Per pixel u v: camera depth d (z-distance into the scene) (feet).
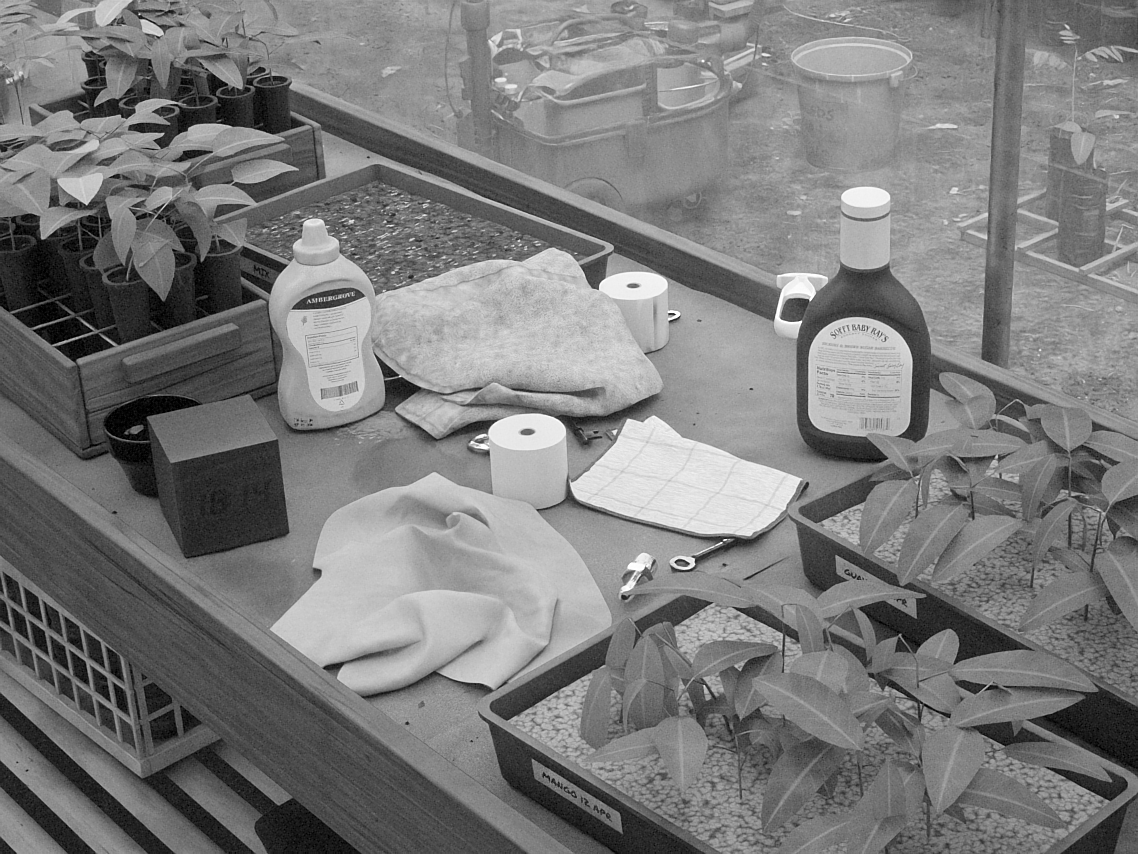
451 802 4.696
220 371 6.531
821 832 4.200
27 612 7.902
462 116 13.857
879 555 5.408
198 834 7.383
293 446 6.406
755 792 4.590
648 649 4.598
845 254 5.878
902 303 5.914
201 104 7.713
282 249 7.303
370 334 6.420
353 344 6.390
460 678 5.278
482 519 5.782
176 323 6.476
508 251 7.185
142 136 6.678
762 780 4.626
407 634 5.354
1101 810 4.399
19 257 6.568
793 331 6.577
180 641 5.581
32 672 8.089
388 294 6.735
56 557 6.084
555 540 5.816
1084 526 5.163
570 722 4.840
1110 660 4.954
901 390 6.003
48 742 9.541
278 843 7.199
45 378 6.388
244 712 5.412
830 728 4.323
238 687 5.389
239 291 6.566
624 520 5.933
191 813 9.052
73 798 7.580
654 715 4.644
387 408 6.582
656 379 6.516
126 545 5.686
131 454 6.024
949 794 4.107
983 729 4.749
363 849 5.135
